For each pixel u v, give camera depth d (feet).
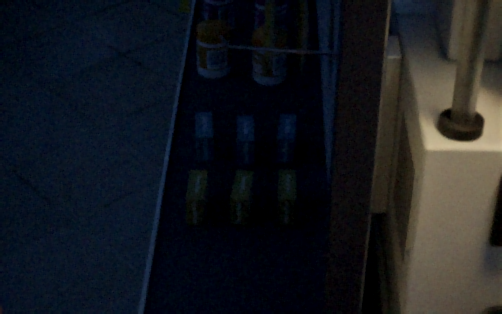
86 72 11.026
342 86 2.848
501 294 3.924
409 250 3.844
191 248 3.894
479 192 3.644
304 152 4.445
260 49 3.301
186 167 4.347
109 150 9.753
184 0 12.532
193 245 3.909
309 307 3.618
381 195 4.559
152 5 12.421
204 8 5.339
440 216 3.713
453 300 3.949
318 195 4.182
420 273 3.874
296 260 3.836
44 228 8.740
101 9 12.332
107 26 11.947
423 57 4.083
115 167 9.515
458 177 3.610
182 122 4.647
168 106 10.431
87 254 8.451
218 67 4.940
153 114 10.300
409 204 3.863
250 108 4.751
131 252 8.479
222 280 3.740
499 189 3.609
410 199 3.839
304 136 4.552
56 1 12.534
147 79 10.896
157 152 9.727
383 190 4.543
